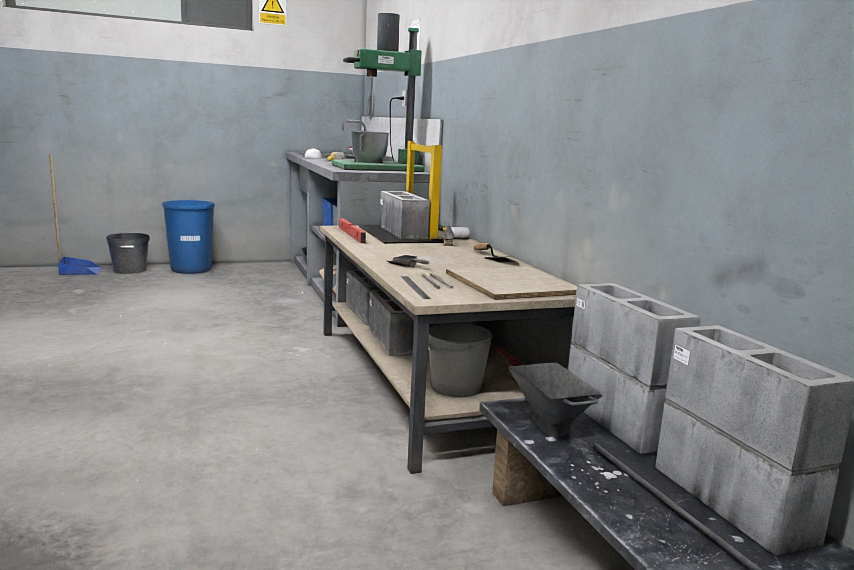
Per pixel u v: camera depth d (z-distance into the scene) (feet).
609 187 7.491
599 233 7.704
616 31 7.277
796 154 5.196
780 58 5.306
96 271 15.751
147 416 8.518
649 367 5.892
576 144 8.092
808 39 5.066
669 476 5.669
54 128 15.375
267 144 17.015
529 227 9.277
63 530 6.175
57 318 12.204
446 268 8.748
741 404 4.910
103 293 13.969
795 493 4.593
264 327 12.284
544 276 8.289
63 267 15.249
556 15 8.423
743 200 5.701
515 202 9.646
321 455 7.755
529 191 9.241
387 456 7.808
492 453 8.008
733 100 5.768
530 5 9.038
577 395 6.399
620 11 7.200
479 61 10.646
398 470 7.509
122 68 15.535
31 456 7.429
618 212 7.351
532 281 7.987
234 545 6.075
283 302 13.973
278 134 17.045
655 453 6.105
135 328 11.869
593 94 7.722
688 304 6.370
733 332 5.496
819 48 4.982
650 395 5.930
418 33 13.316
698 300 6.244
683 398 5.472
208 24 16.200
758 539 4.819
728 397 5.023
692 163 6.256
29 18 14.716
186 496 6.804
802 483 4.593
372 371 10.410
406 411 9.041
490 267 8.652
